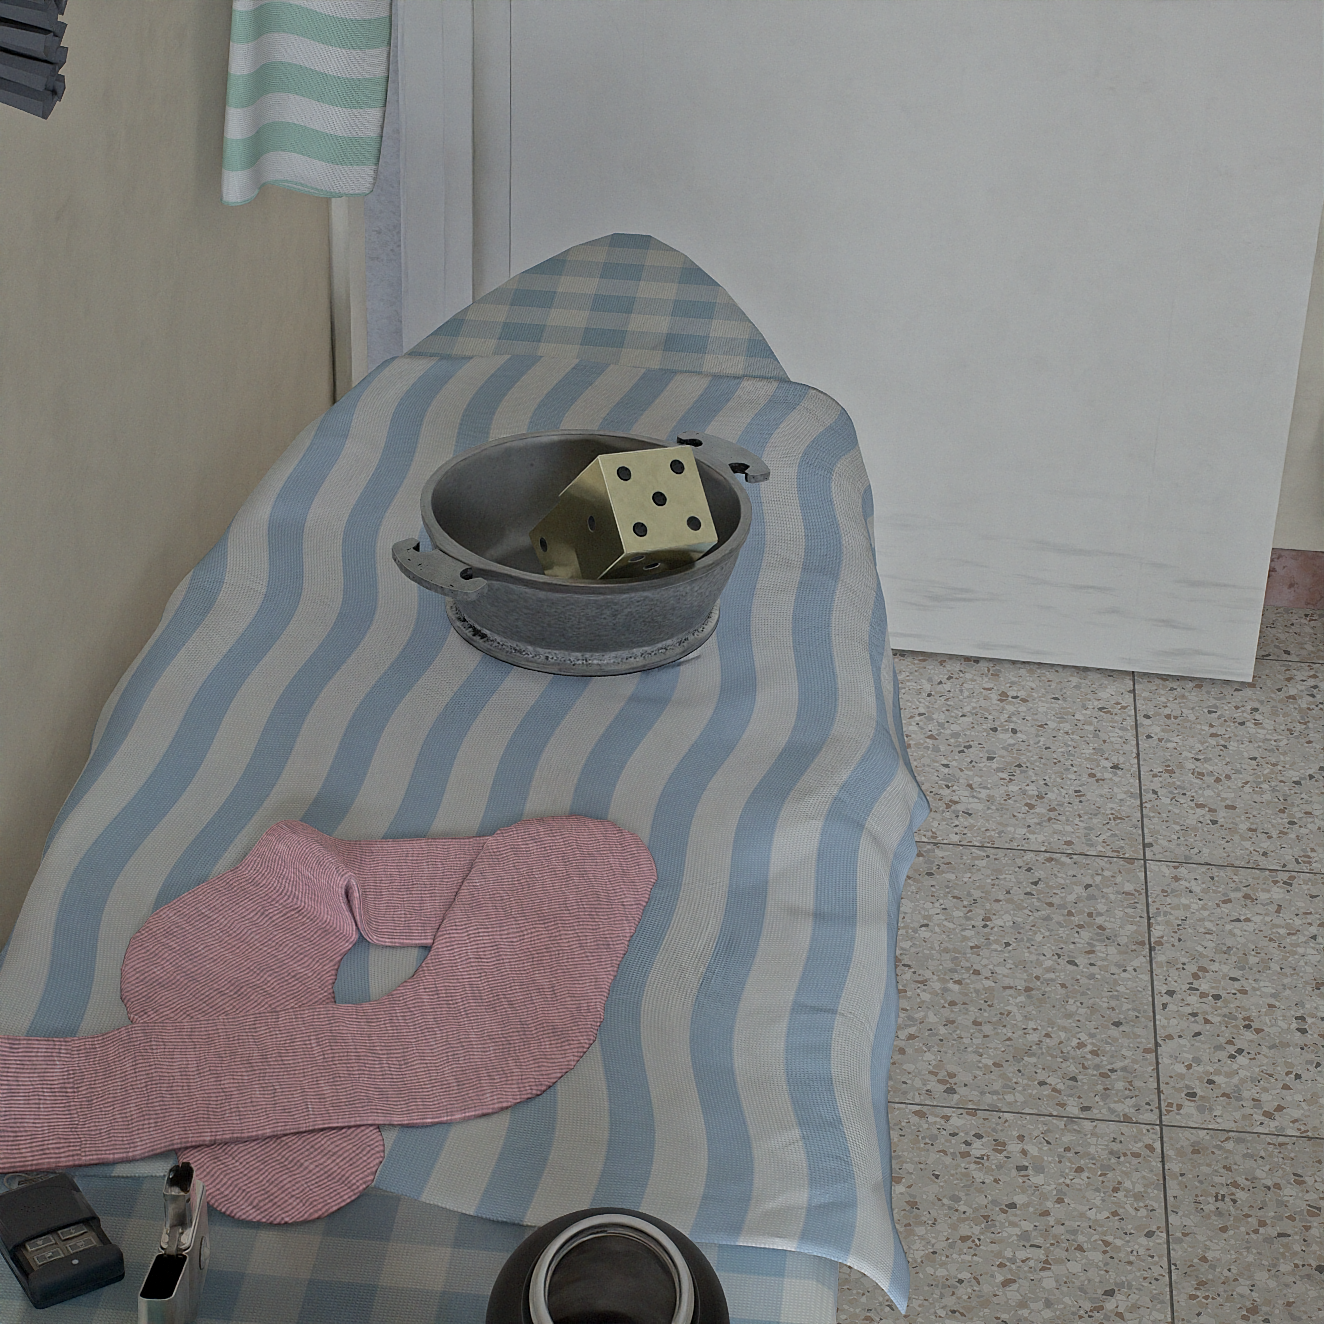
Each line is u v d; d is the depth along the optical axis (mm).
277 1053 1241
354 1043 1249
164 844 1377
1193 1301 2417
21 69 1194
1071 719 3160
